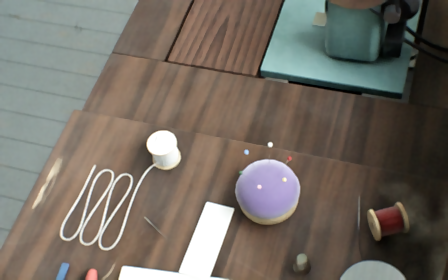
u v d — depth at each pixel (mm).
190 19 943
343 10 791
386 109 823
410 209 725
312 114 830
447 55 861
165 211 754
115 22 2001
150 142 768
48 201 776
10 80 1913
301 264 679
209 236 728
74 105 1838
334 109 831
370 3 730
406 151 787
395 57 840
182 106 857
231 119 838
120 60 912
